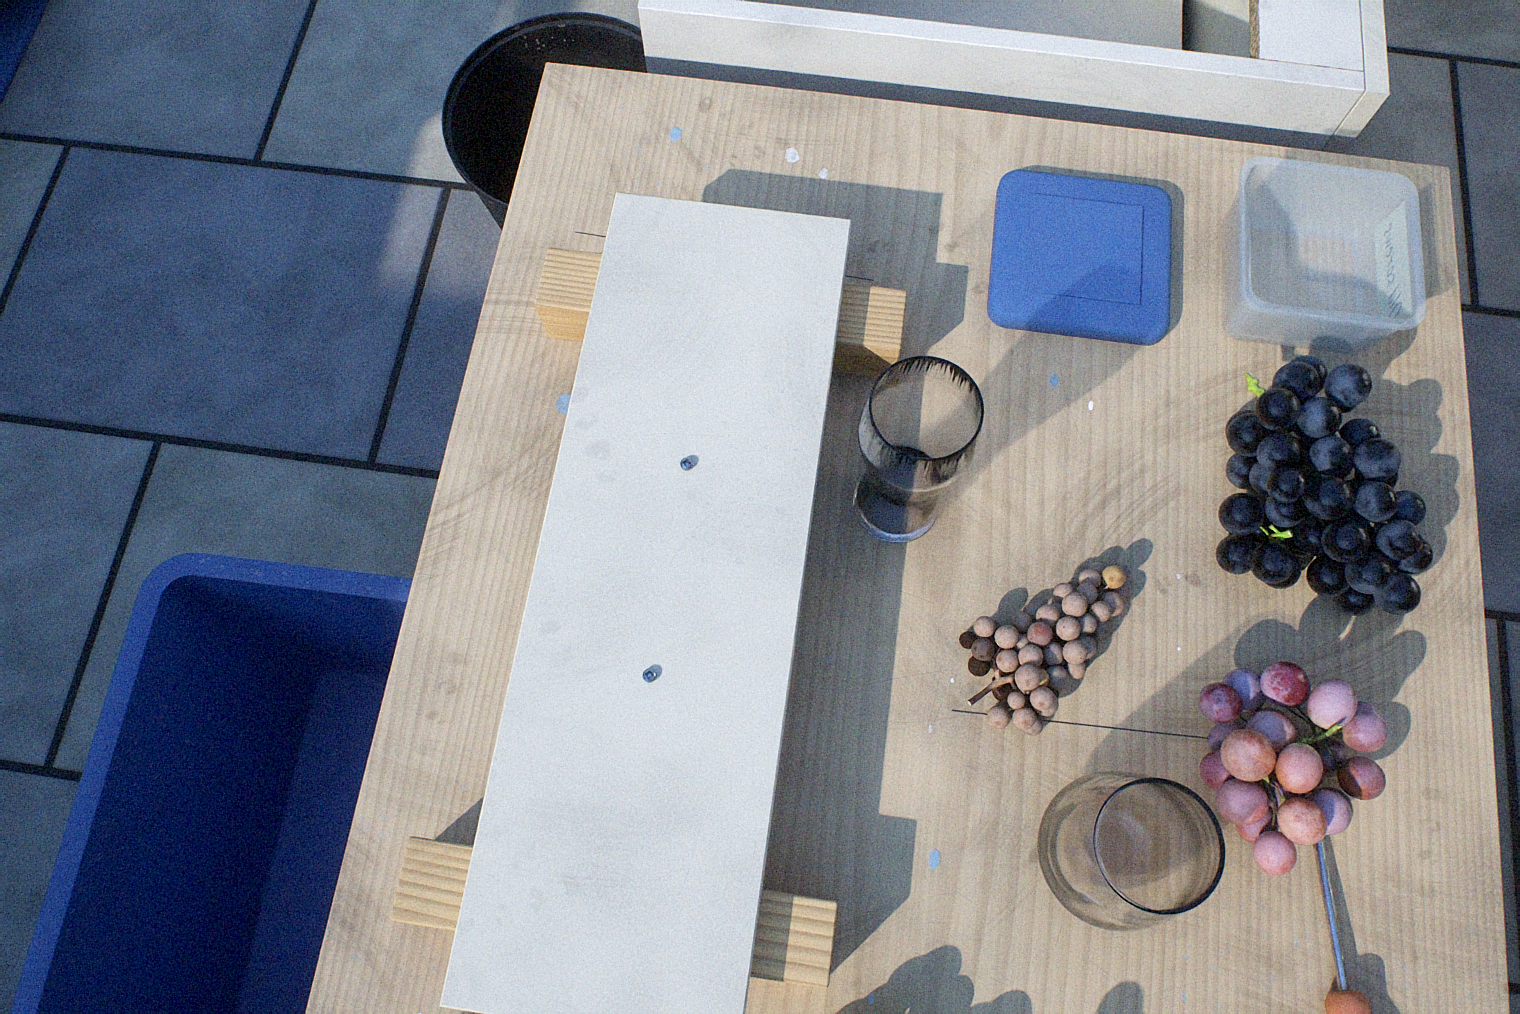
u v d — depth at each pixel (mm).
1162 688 670
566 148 801
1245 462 692
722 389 666
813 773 654
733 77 902
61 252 1607
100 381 1538
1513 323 1559
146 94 1701
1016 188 770
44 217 1628
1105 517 706
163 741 1097
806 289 689
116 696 1041
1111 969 618
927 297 759
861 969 619
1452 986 613
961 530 704
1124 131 804
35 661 1407
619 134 805
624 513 641
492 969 560
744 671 610
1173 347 746
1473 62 1713
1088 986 615
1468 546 699
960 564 696
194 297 1581
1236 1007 611
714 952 562
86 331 1564
